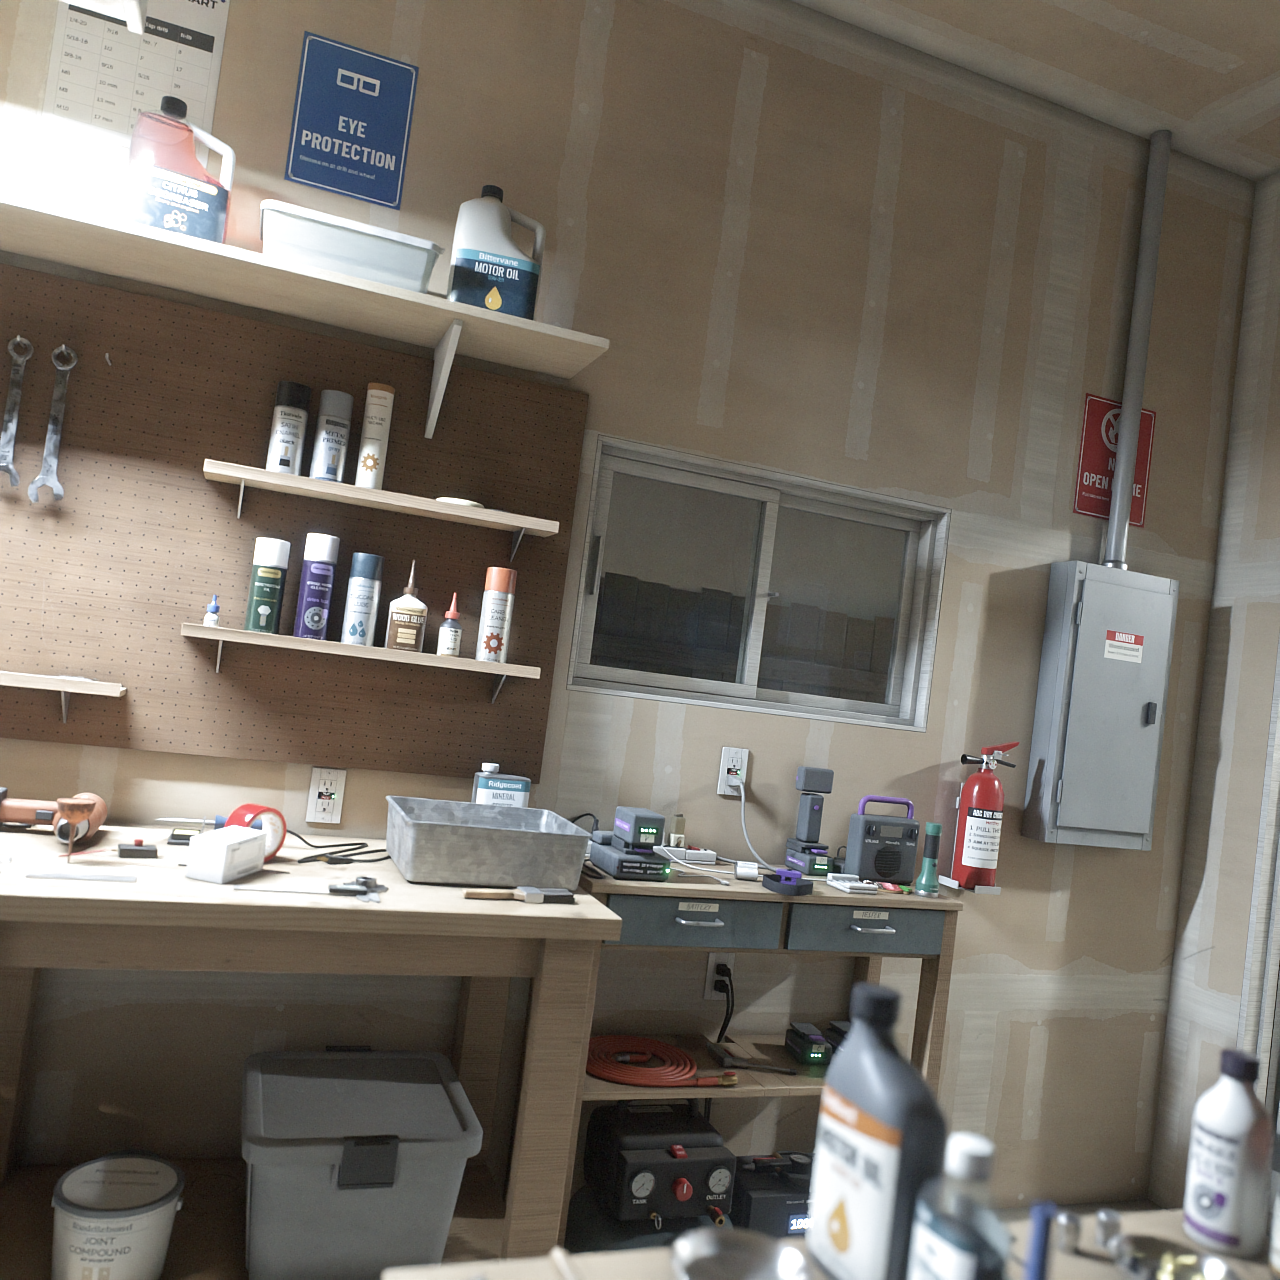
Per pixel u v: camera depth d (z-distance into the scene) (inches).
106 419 81.74
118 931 63.26
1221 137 116.87
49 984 81.62
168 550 83.40
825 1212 33.42
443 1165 71.94
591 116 96.08
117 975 83.28
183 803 84.80
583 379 96.12
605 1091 83.95
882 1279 31.06
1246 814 115.55
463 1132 72.61
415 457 90.05
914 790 109.20
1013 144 112.58
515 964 71.84
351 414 86.06
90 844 73.75
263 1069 79.66
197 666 84.24
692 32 99.46
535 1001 71.54
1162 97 111.03
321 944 67.37
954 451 110.42
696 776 100.55
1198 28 99.80
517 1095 94.02
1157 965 121.08
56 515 80.62
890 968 108.44
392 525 89.46
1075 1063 117.06
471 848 74.92
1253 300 123.18
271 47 86.43
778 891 88.13
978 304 111.25
